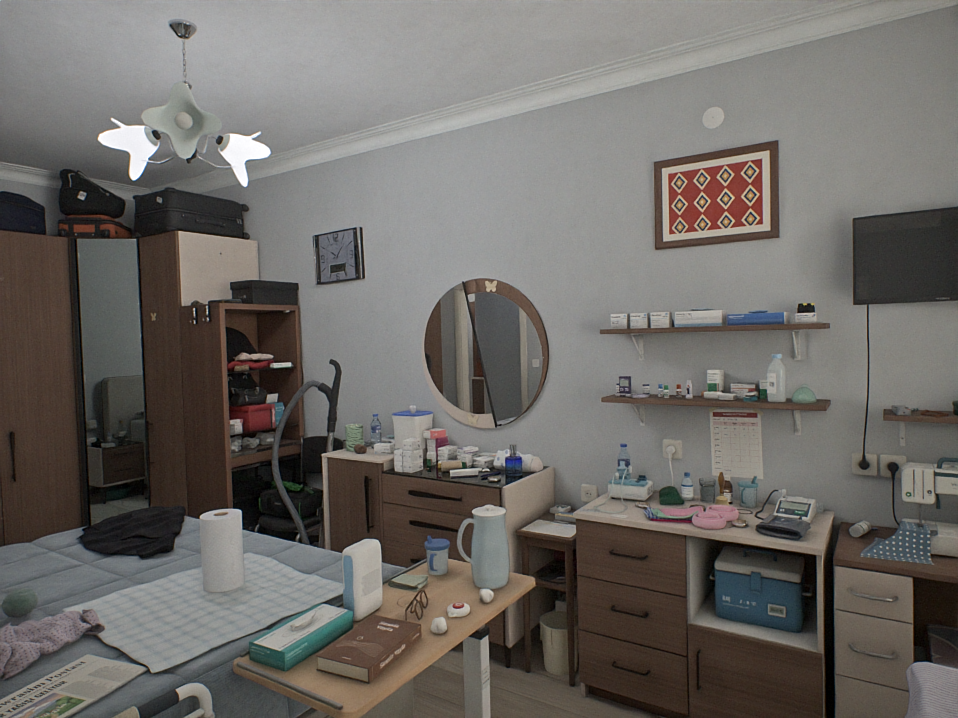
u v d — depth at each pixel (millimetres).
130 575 2154
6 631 1580
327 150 3953
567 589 2703
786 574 2275
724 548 2540
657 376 2897
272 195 4312
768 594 2309
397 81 2989
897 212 2366
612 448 3034
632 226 2931
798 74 2527
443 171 3512
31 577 2149
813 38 2488
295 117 3436
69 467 4035
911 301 2259
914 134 2327
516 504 2868
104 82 2908
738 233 2669
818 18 2438
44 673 1512
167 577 2084
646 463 2944
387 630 1482
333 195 3991
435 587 1809
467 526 2914
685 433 2838
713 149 2718
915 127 2325
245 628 1706
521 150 3235
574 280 3104
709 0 2328
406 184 3661
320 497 3801
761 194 2613
